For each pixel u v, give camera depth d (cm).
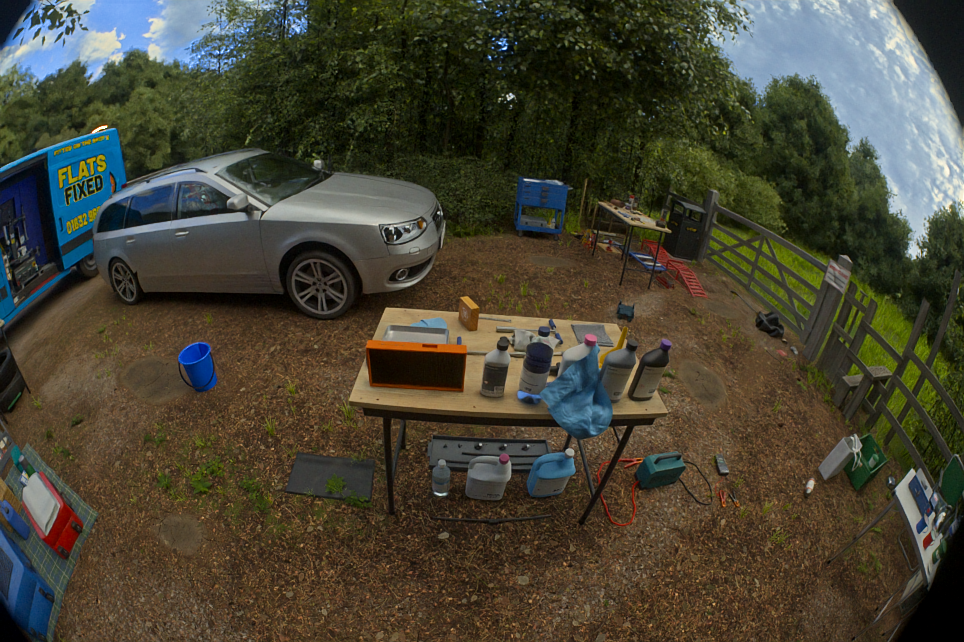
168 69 2541.5
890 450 134.4
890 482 100.8
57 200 232.0
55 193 223.3
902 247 567.1
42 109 908.9
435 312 154.7
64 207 251.9
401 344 105.7
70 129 1492.0
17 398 116.2
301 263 269.9
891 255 694.6
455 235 529.8
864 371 173.4
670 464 161.3
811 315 292.1
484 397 110.4
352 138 609.6
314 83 497.5
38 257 254.6
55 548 52.2
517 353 129.2
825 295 267.3
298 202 263.6
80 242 306.5
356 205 274.3
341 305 291.1
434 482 158.0
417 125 645.8
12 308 166.6
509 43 452.5
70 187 255.4
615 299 379.4
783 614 73.3
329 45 425.3
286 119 583.2
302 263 269.9
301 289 290.3
